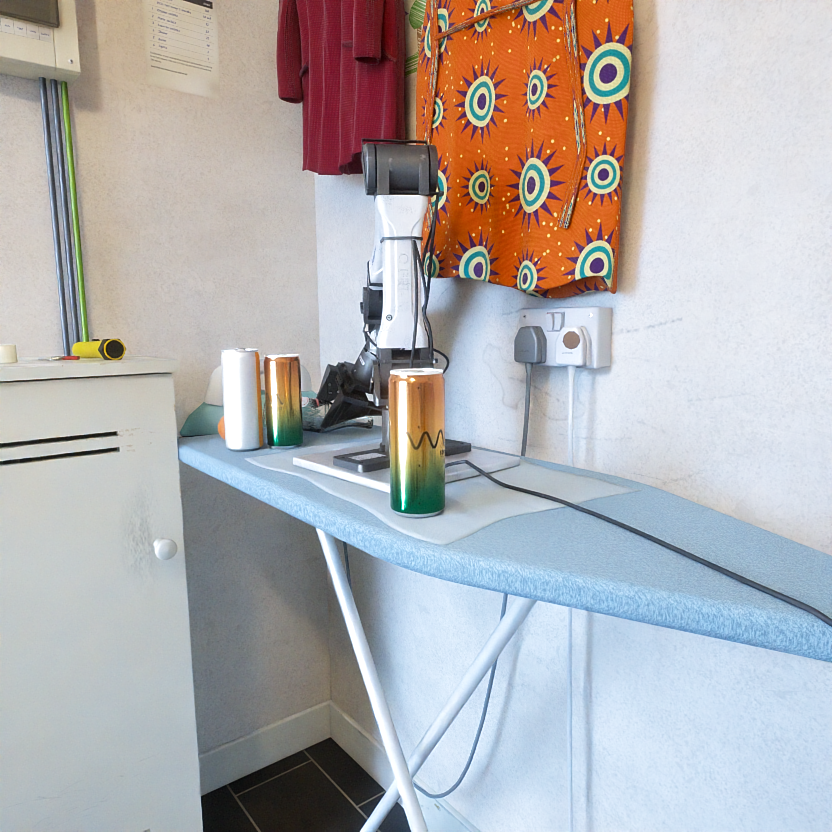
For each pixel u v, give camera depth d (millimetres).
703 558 533
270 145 1425
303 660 1629
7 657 938
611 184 815
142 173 1272
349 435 1129
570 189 853
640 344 872
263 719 1578
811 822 758
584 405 956
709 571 506
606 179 817
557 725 1064
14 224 1153
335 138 1245
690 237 802
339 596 976
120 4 1215
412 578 1348
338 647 1634
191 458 1011
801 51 686
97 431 978
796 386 723
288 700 1615
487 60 939
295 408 1010
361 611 1526
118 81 1228
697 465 825
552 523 629
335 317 1486
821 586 475
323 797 1480
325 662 1671
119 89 1231
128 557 1027
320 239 1504
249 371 977
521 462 896
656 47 813
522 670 1116
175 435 1050
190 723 1122
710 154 773
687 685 868
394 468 648
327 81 1220
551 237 887
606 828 1003
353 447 956
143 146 1267
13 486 919
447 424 1209
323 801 1467
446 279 1170
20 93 1136
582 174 841
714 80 760
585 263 848
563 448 995
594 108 816
